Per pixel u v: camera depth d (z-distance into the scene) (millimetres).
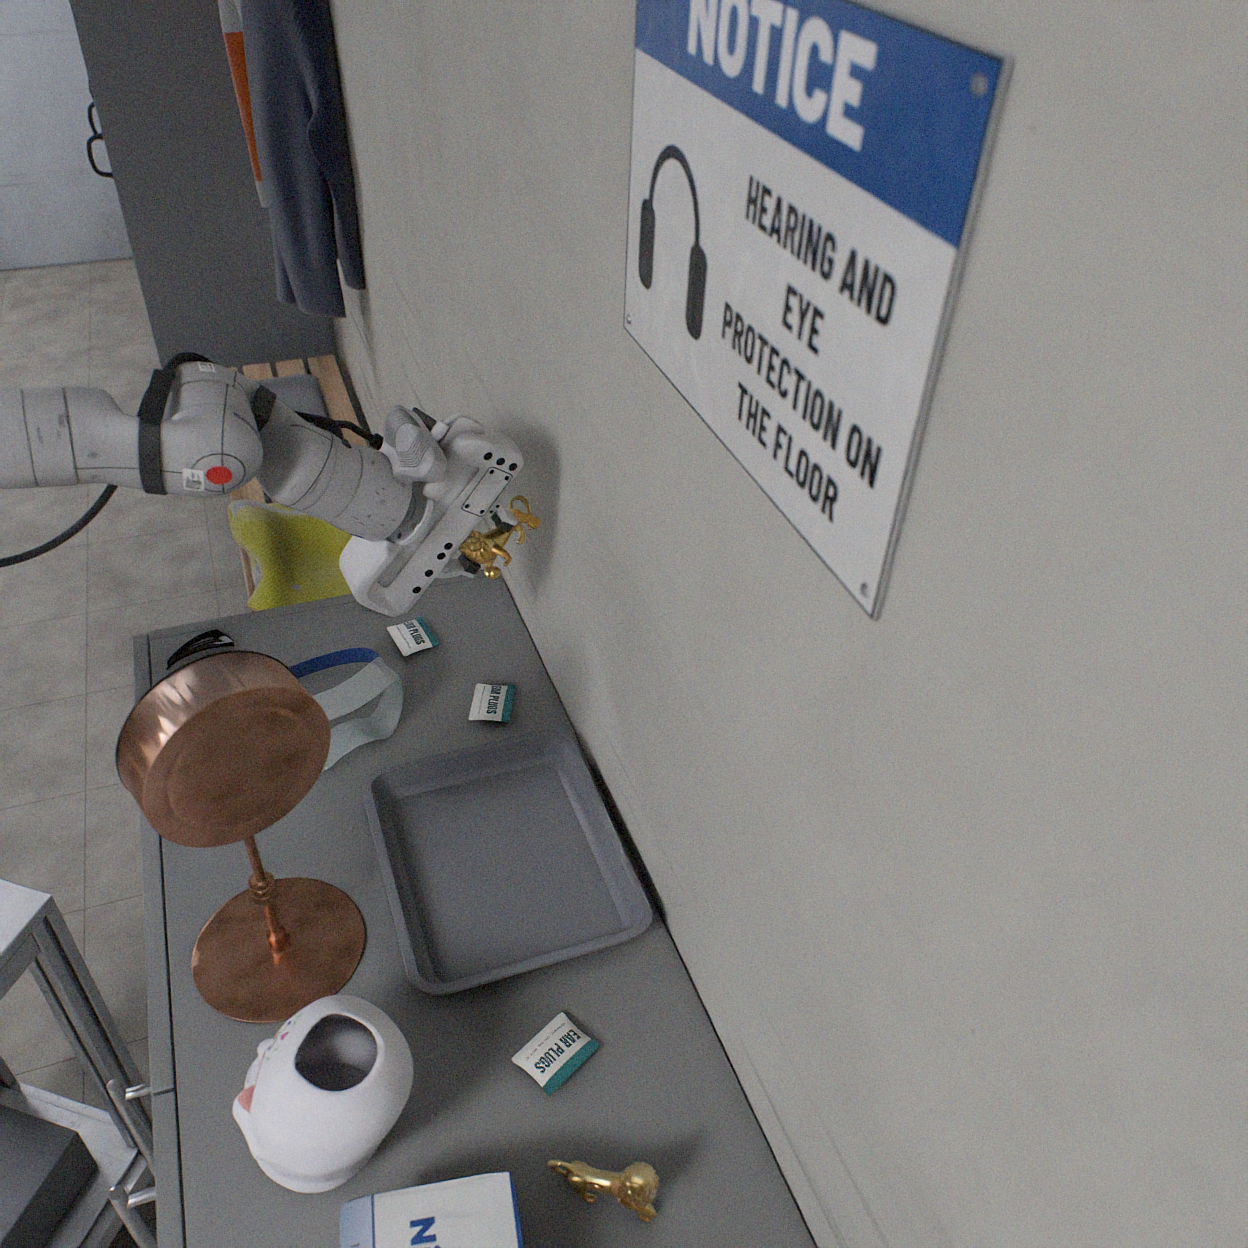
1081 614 400
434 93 1233
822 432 546
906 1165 629
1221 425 326
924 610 498
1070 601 405
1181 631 357
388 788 1103
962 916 519
